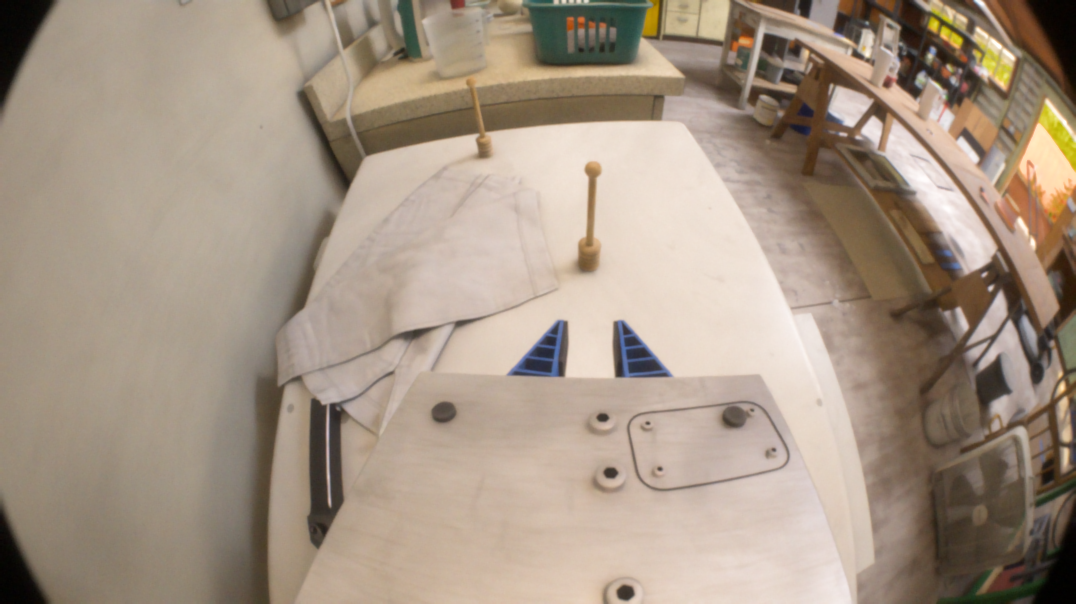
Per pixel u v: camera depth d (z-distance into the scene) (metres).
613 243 0.334
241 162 0.311
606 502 0.059
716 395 0.081
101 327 0.126
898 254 1.323
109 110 0.099
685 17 2.727
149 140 0.163
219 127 0.261
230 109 0.272
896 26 1.730
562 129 0.453
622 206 0.361
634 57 0.470
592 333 0.285
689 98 2.182
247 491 0.274
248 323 0.332
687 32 2.880
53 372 0.066
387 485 0.064
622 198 0.368
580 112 0.509
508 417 0.081
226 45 0.230
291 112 0.399
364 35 0.548
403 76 0.529
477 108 0.371
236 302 0.313
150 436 0.165
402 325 0.277
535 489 0.063
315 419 0.237
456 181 0.402
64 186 0.070
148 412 0.169
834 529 0.174
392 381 0.272
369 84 0.536
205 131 0.240
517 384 0.092
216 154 0.265
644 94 0.481
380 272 0.316
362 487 0.063
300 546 0.198
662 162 0.401
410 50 0.555
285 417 0.259
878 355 1.054
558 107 0.500
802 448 0.215
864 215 1.488
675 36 3.004
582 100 0.491
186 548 0.159
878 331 1.110
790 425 0.226
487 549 0.052
